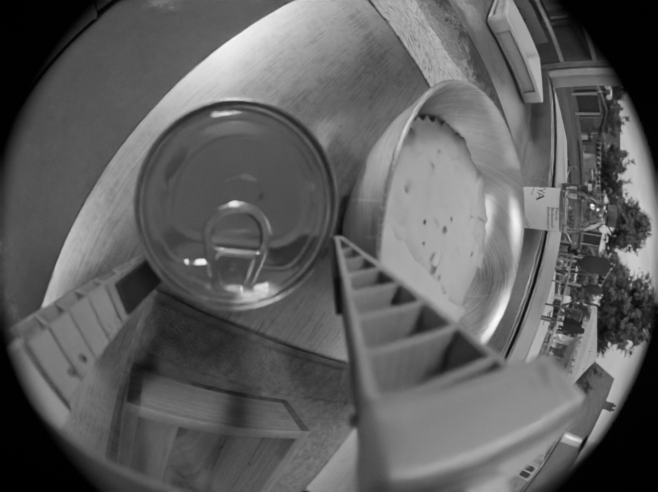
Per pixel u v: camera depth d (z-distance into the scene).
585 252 10.364
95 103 0.608
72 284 0.117
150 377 0.138
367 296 0.055
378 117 0.239
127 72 0.651
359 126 0.228
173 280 0.071
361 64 0.218
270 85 0.177
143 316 0.148
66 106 0.525
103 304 0.060
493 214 0.269
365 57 0.220
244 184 0.081
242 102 0.072
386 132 0.143
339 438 0.280
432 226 0.210
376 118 0.238
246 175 0.080
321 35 0.190
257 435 0.152
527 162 0.530
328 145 0.214
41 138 0.484
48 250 0.586
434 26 0.272
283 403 0.210
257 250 0.085
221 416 0.146
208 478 0.172
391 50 0.237
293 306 0.219
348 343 0.052
